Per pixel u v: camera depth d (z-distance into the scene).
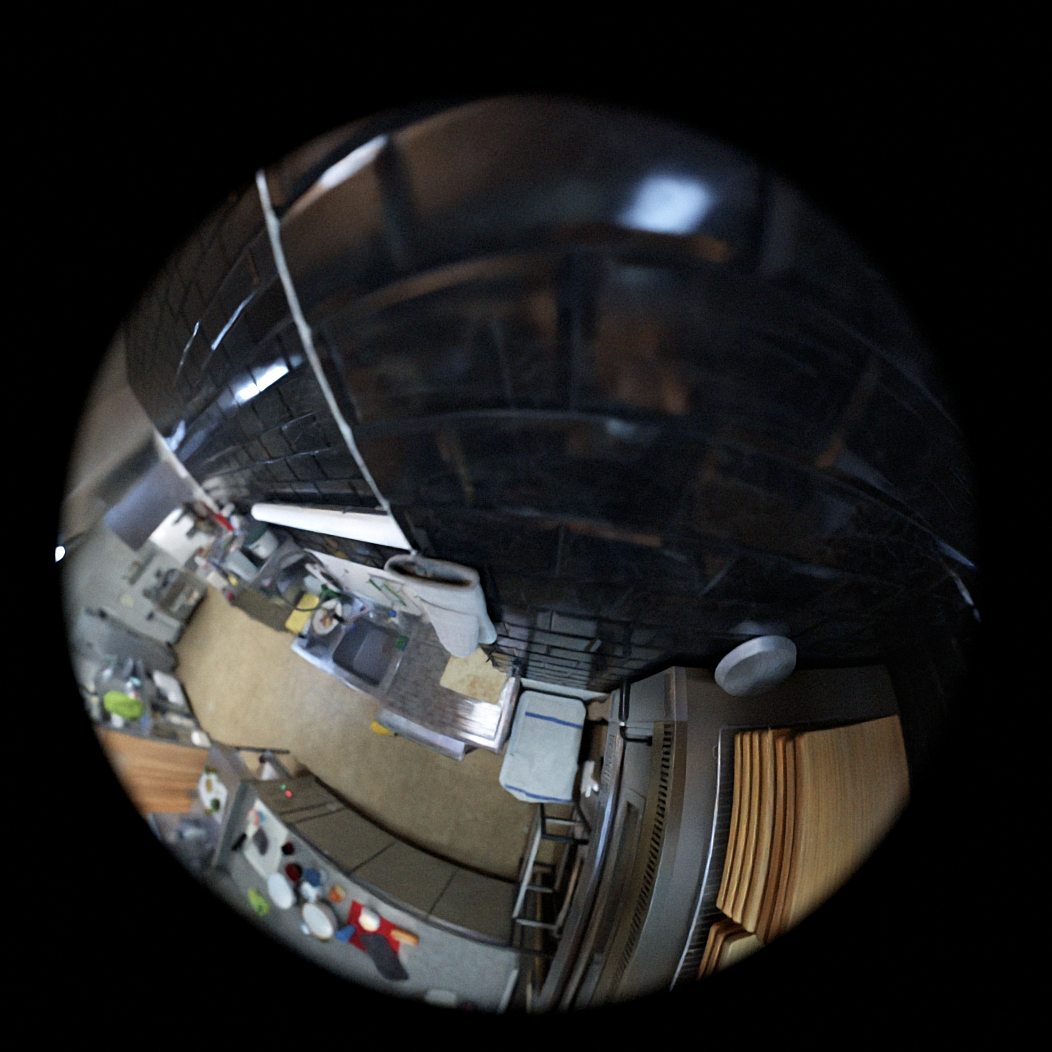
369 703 1.764
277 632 2.211
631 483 0.163
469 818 1.166
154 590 1.494
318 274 0.070
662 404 0.114
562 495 0.190
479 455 0.178
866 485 0.078
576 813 0.983
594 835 0.431
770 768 0.170
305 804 0.785
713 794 0.233
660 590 0.257
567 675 0.786
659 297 0.070
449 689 1.136
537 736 1.083
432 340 0.113
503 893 0.638
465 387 0.136
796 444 0.093
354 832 0.788
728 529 0.165
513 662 0.791
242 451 0.525
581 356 0.109
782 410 0.084
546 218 0.052
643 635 0.367
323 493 0.606
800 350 0.055
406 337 0.111
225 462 0.610
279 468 0.557
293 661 1.975
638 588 0.267
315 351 0.117
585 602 0.319
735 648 0.318
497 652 0.717
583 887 0.303
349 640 1.397
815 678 0.307
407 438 0.178
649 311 0.078
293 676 1.856
